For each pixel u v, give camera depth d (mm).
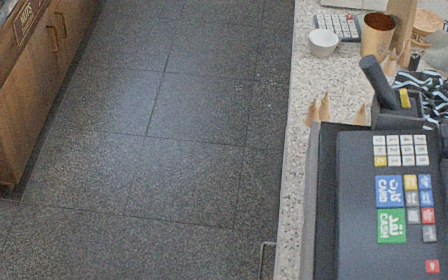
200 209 2316
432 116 1372
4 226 2239
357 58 1512
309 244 1020
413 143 1101
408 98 1156
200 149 2520
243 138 2564
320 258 999
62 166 2446
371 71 1075
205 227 2262
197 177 2421
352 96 1418
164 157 2488
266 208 2324
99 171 2432
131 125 2605
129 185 2388
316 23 1586
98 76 2814
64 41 2599
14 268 2117
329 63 1496
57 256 2159
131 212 2301
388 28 1464
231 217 2294
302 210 1196
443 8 1593
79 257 2160
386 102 1123
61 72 2614
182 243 2212
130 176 2418
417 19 1543
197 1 3227
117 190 2370
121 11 3160
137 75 2820
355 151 1111
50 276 2102
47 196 2342
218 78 2813
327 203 1076
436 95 1403
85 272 2119
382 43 1431
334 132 1192
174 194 2362
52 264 2136
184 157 2489
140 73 2830
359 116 1319
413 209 998
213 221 2280
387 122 1124
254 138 2566
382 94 1111
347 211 1023
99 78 2805
